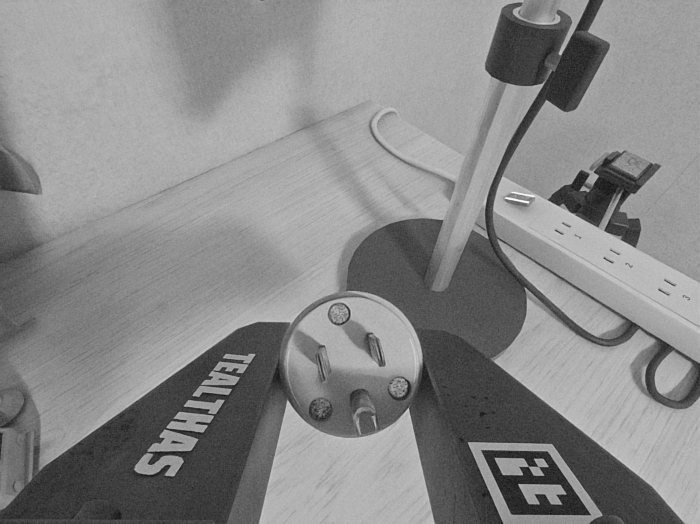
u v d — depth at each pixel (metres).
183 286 0.305
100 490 0.062
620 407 0.261
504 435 0.078
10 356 0.263
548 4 0.145
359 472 0.229
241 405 0.082
